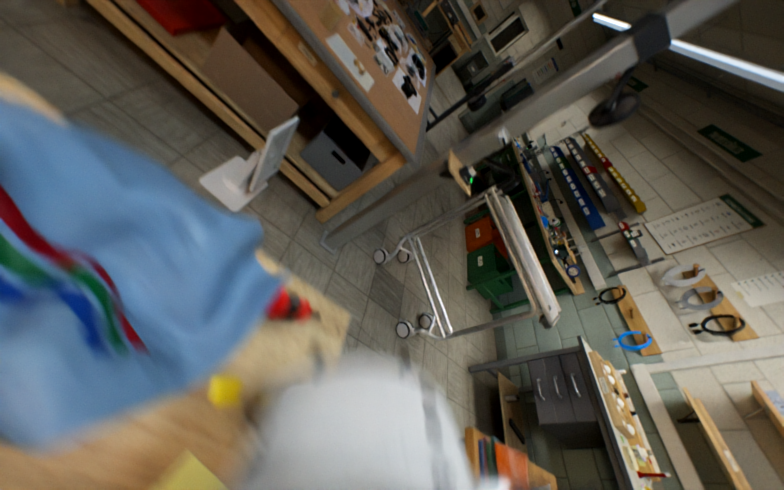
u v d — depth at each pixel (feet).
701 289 6.989
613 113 3.009
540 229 9.440
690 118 10.422
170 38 4.185
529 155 14.486
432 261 8.875
